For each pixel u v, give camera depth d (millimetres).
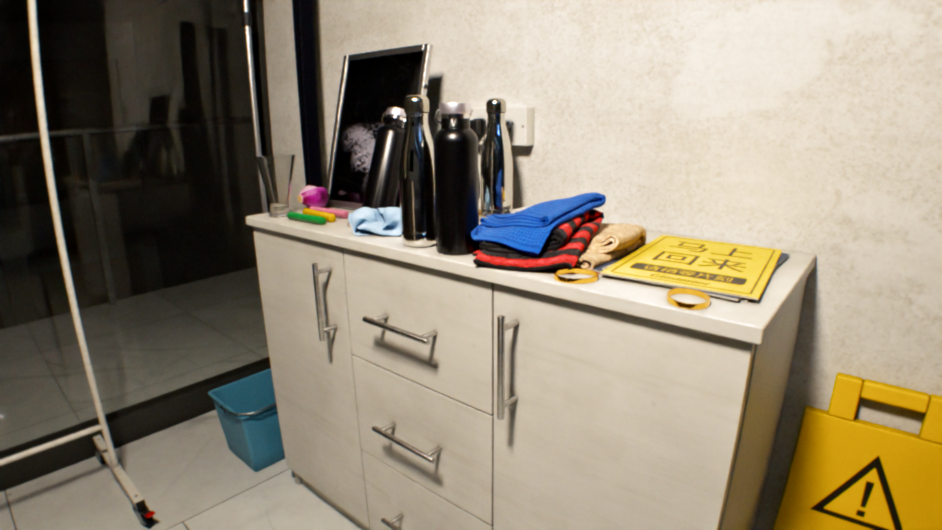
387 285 996
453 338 909
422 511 1087
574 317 739
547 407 805
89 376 1331
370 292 1036
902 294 785
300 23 1522
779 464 977
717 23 890
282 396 1403
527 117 1164
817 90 810
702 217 988
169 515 1364
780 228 898
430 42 1336
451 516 1025
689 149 977
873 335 827
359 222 1050
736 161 925
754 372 619
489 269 807
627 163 1065
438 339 934
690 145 974
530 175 1226
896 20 707
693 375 640
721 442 631
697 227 999
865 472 830
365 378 1113
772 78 853
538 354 795
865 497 831
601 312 709
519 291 793
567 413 782
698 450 654
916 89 712
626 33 1004
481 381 887
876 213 790
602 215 898
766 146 885
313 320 1203
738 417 611
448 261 860
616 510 759
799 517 908
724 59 898
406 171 905
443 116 845
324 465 1333
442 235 884
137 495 1303
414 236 930
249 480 1534
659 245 896
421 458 1046
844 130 797
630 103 1033
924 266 755
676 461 678
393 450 1105
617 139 1068
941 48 675
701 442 649
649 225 1063
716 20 890
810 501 895
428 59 1213
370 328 1062
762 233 921
